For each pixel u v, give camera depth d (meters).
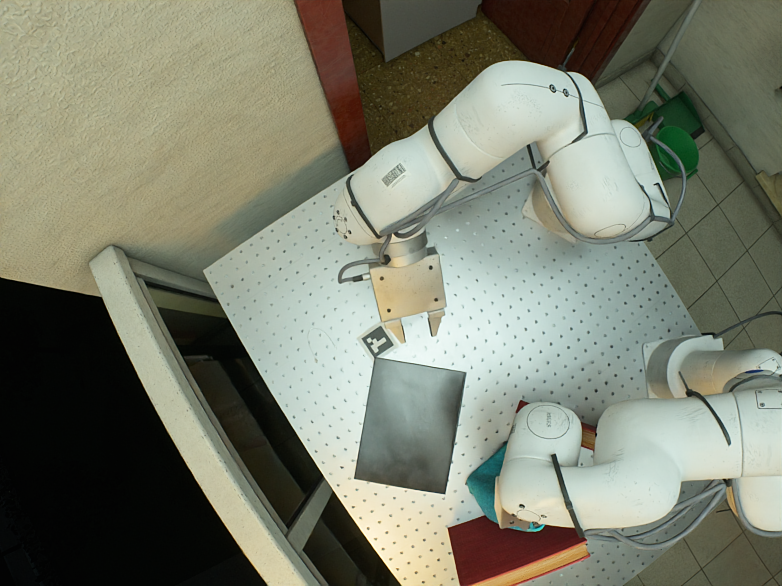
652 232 0.458
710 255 1.511
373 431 0.718
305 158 0.854
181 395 0.626
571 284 0.753
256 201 0.887
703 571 1.313
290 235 0.788
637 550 0.668
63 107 0.391
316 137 0.808
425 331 0.751
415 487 0.700
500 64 0.328
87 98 0.405
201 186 0.714
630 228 0.382
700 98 1.538
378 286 0.570
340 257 0.778
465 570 0.532
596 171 0.349
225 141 0.648
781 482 0.301
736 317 1.467
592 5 1.182
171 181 0.647
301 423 0.735
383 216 0.433
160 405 0.623
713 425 0.288
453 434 0.712
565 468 0.336
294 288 0.773
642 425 0.325
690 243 1.523
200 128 0.584
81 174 0.496
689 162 1.444
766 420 0.261
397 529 0.699
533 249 0.766
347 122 0.802
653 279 0.747
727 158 1.572
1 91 0.323
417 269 0.565
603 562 0.669
